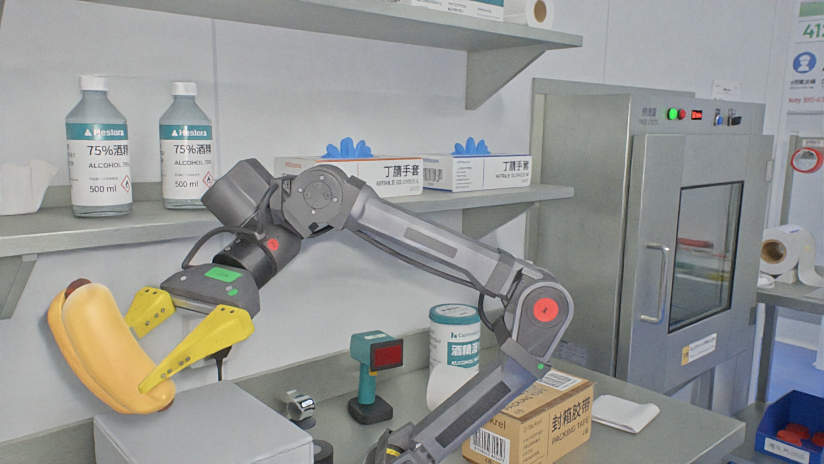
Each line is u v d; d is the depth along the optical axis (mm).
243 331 596
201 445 778
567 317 695
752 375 2887
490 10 1208
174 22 1004
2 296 842
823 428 2530
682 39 2063
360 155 1115
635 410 1237
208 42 1044
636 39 1885
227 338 592
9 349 917
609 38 1794
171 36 1004
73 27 914
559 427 1055
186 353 574
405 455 725
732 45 2304
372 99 1278
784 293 2186
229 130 1088
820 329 3807
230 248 668
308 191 681
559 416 1050
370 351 1122
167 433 807
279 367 1207
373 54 1265
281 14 984
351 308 1316
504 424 990
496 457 1009
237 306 613
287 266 1201
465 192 1219
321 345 1279
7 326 911
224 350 1074
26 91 887
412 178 1141
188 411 868
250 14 990
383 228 698
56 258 940
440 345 1288
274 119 1141
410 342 1415
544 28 1336
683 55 2082
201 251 1085
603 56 1787
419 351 1437
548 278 710
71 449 972
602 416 1210
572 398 1075
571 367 1476
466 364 1289
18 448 925
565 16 1650
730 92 2340
